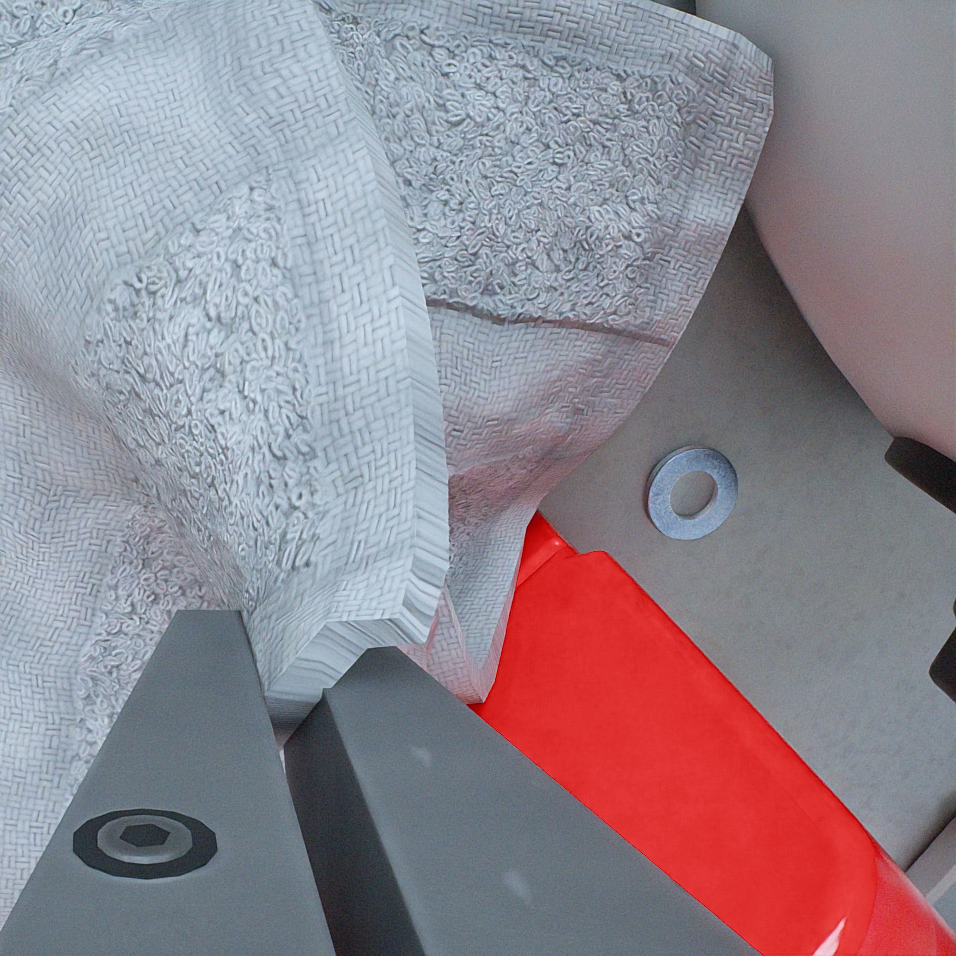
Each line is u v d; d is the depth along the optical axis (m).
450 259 0.160
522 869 0.076
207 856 0.075
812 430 0.225
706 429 0.221
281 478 0.103
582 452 0.186
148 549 0.160
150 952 0.065
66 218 0.115
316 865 0.101
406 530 0.094
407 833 0.079
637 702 0.165
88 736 0.163
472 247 0.160
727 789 0.146
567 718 0.172
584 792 0.162
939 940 0.137
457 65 0.152
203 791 0.082
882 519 0.235
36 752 0.161
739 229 0.207
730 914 0.135
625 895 0.073
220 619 0.112
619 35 0.148
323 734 0.099
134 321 0.113
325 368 0.102
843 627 0.243
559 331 0.167
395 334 0.099
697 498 0.226
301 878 0.073
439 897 0.072
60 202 0.116
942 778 0.265
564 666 0.179
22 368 0.140
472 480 0.181
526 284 0.162
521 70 0.152
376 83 0.153
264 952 0.066
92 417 0.146
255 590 0.107
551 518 0.222
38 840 0.162
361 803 0.084
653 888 0.074
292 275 0.105
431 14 0.150
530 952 0.068
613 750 0.163
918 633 0.248
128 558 0.160
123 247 0.113
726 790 0.146
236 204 0.108
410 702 0.098
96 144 0.114
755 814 0.141
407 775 0.086
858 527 0.235
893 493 0.233
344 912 0.089
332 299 0.102
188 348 0.110
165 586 0.162
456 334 0.163
